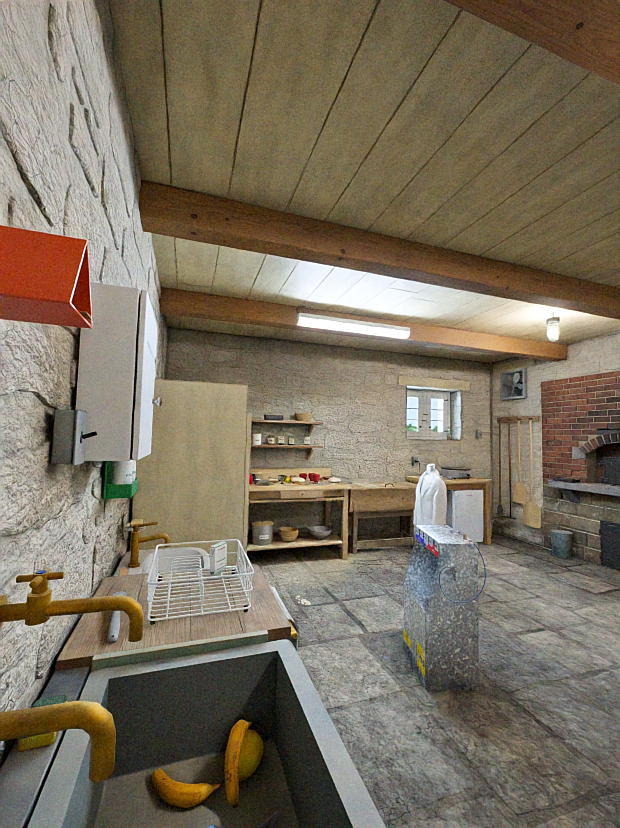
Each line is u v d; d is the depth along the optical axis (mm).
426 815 1406
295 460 4925
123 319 968
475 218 2172
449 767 1613
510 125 1530
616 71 1100
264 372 4848
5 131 553
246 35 1211
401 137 1603
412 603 2382
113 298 963
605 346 4427
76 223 891
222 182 1915
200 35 1214
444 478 5208
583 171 1778
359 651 2477
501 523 5747
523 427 5456
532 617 3020
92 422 932
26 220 624
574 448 4702
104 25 1065
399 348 5293
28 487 671
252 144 1662
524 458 5415
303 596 3319
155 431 2039
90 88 949
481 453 5927
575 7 941
